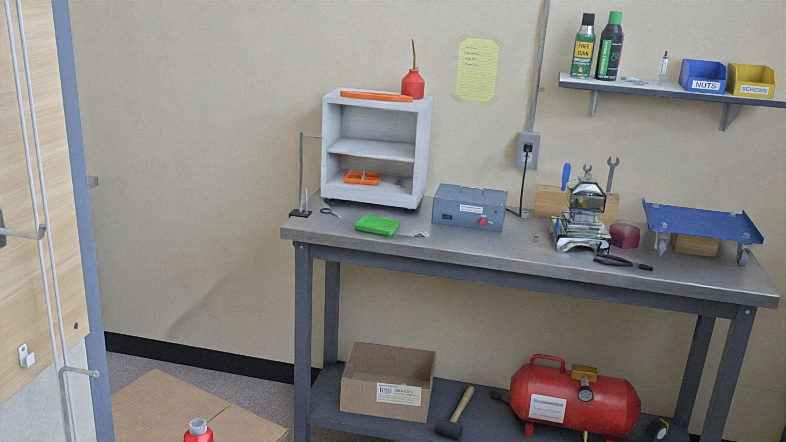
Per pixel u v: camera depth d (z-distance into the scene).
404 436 2.329
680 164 2.257
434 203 2.178
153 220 2.761
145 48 2.515
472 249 2.035
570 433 2.383
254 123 2.525
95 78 2.600
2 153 0.853
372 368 2.625
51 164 0.943
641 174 2.294
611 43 2.075
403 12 2.278
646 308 2.450
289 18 2.366
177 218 2.734
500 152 2.369
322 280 2.690
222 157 2.600
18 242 0.900
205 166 2.628
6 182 0.866
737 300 1.890
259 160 2.572
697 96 2.016
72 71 0.988
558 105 2.275
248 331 2.847
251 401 2.770
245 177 2.608
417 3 2.259
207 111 2.549
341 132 2.405
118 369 2.920
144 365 2.957
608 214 2.251
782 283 2.319
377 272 2.628
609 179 2.240
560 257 2.017
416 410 2.380
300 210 2.208
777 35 2.070
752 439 2.536
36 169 0.916
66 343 1.026
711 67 2.117
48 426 1.039
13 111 0.862
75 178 1.026
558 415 2.275
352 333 2.744
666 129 2.229
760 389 2.463
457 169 2.422
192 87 2.529
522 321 2.569
